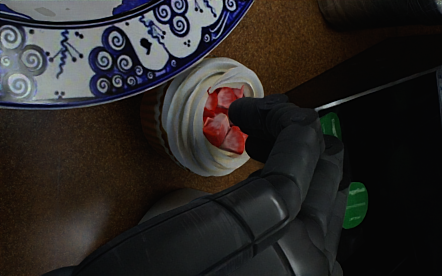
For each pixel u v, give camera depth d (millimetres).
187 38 257
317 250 160
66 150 267
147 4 246
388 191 405
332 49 401
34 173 257
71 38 220
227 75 271
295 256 154
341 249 425
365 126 396
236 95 276
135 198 296
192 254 137
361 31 424
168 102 267
